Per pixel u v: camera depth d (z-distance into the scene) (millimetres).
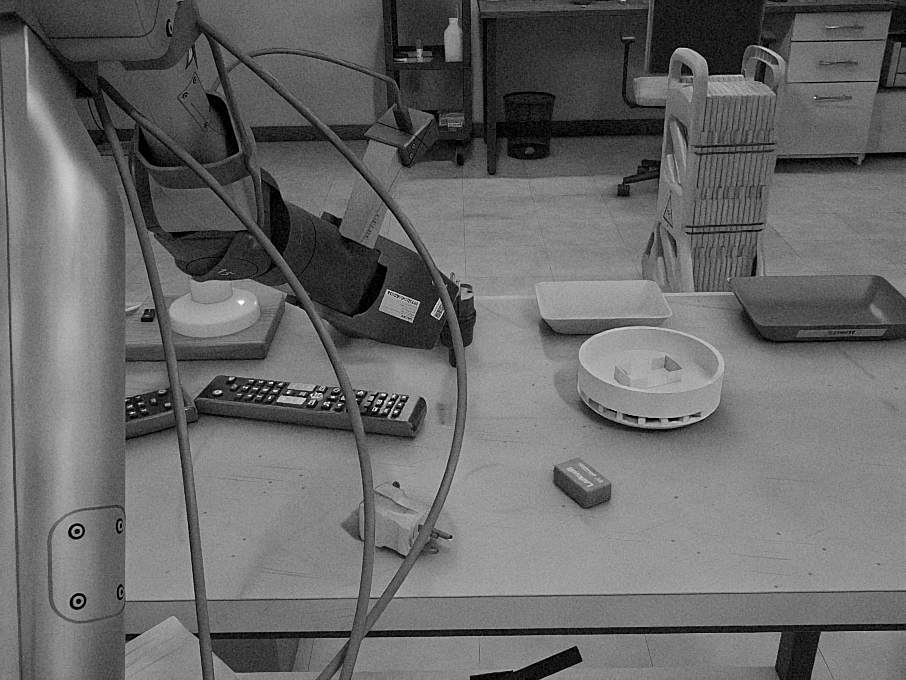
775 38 3600
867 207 3778
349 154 401
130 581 649
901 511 702
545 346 963
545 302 1032
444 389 886
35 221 307
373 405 820
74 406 302
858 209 3758
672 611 635
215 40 410
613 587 633
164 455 792
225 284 969
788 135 4213
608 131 4920
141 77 452
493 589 634
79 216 312
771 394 865
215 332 953
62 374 301
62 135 316
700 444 791
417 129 706
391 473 761
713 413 836
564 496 728
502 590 633
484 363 932
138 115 374
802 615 636
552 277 3177
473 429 820
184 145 505
